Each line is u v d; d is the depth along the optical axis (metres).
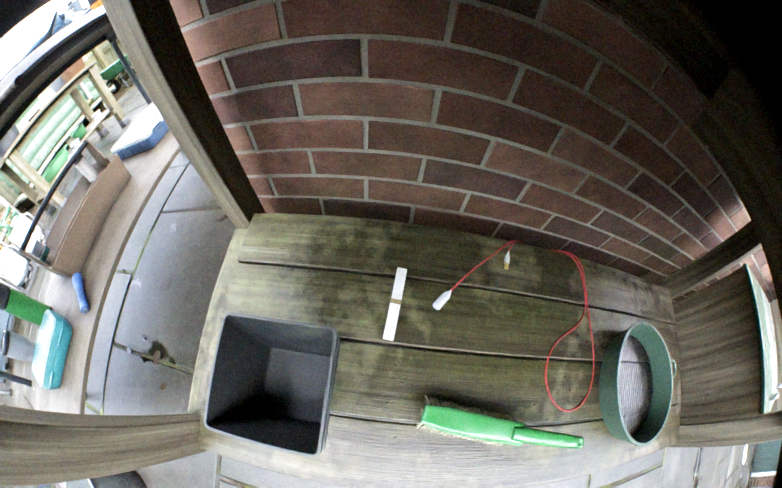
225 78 0.280
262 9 0.173
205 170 0.342
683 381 0.379
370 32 0.218
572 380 0.378
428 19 0.187
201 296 0.762
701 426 0.224
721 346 0.239
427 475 0.342
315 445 0.251
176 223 0.862
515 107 0.288
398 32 0.214
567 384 0.376
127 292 0.780
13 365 0.635
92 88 1.300
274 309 0.429
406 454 0.354
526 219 0.533
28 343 0.329
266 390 0.360
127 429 0.209
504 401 0.374
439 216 0.595
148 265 0.810
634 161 0.266
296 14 0.188
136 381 0.668
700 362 0.319
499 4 0.138
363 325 0.418
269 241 0.471
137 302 0.761
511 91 0.263
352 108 0.350
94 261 0.482
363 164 0.474
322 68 0.279
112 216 0.531
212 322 0.443
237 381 0.295
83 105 0.887
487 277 0.443
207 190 0.914
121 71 1.592
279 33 0.216
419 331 0.414
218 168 0.347
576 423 0.353
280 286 0.441
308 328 0.270
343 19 0.200
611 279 0.442
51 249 0.406
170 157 0.591
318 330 0.272
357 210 0.620
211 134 0.301
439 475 0.341
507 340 0.406
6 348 0.231
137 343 0.711
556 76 0.207
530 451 0.344
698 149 0.135
